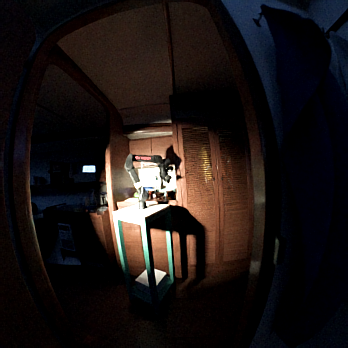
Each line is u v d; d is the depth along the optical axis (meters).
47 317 0.274
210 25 0.504
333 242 0.125
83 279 1.035
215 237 1.125
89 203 1.735
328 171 0.136
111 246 1.281
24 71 0.321
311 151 0.162
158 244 1.178
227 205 1.126
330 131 0.141
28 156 0.399
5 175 0.300
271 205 0.218
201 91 1.182
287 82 0.172
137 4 0.314
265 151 0.223
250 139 0.268
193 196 1.175
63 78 0.726
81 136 1.420
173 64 0.816
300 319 0.125
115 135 1.299
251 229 1.090
